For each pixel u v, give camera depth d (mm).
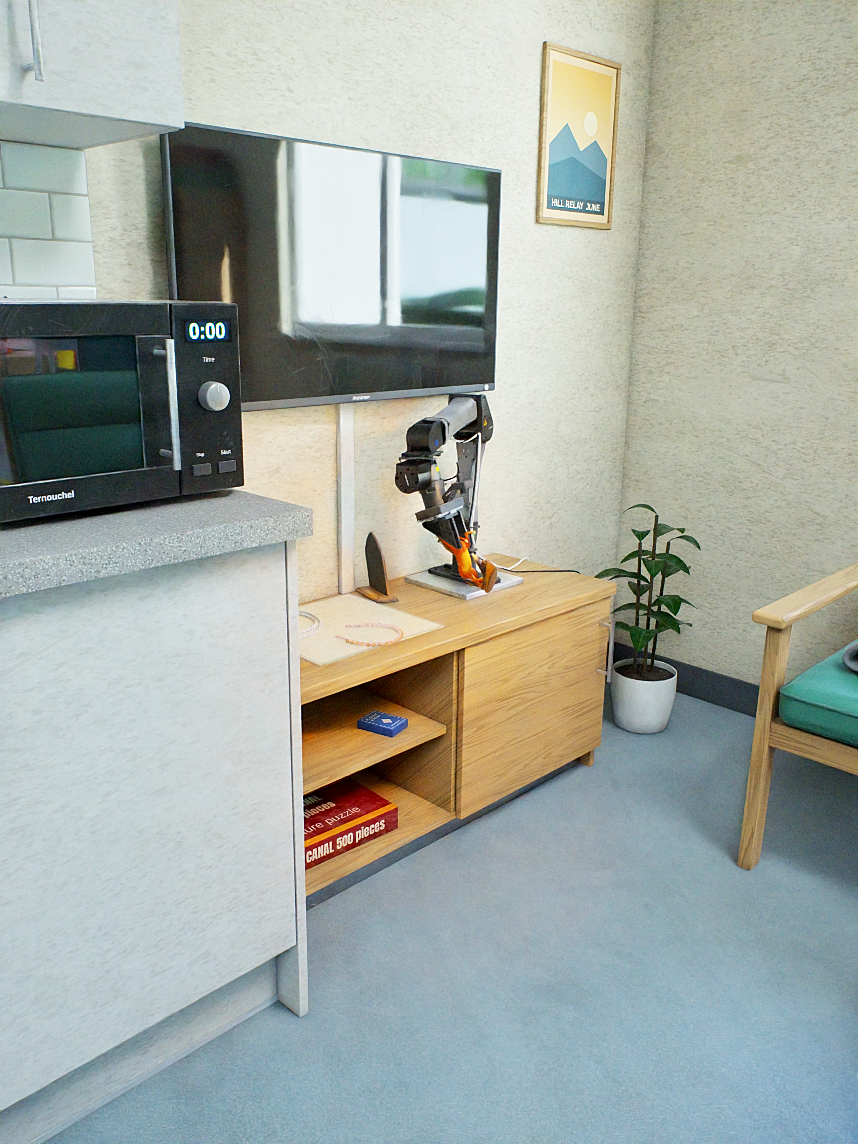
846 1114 1489
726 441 2812
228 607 1383
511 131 2414
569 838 2238
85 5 1313
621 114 2711
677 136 2744
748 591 2852
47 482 1265
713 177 2692
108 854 1325
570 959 1828
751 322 2692
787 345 2632
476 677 2120
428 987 1749
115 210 1738
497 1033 1642
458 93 2263
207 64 1806
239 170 1824
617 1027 1659
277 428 2091
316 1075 1548
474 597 2290
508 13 2325
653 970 1802
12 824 1214
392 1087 1527
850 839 2251
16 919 1245
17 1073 1293
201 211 1786
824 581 2184
